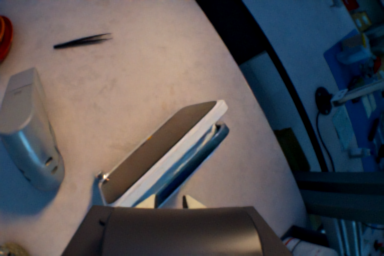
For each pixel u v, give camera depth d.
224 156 0.465
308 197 0.540
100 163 0.383
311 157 1.654
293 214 0.517
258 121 0.505
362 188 0.428
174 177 0.276
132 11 0.435
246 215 0.057
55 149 0.306
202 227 0.052
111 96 0.403
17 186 0.321
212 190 0.448
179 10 0.472
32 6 0.358
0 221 0.294
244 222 0.054
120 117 0.405
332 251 0.358
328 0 0.748
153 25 0.447
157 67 0.439
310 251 0.400
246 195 0.473
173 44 0.457
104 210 0.092
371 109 0.750
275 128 1.291
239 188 0.469
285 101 1.609
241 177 0.474
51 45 0.371
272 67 1.606
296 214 0.521
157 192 0.270
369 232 0.698
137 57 0.428
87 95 0.388
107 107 0.399
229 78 0.492
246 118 0.495
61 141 0.363
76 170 0.367
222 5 0.835
